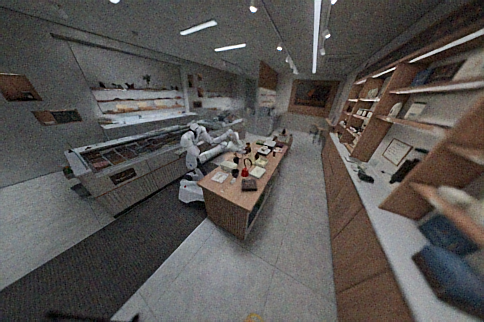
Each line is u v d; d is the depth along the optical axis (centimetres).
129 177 158.6
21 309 82.6
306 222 173.8
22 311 81.9
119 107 309.9
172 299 97.3
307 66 429.1
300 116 636.0
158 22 199.2
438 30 83.9
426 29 94.0
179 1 151.3
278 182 257.4
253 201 109.4
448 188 63.6
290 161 344.8
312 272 119.6
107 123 297.0
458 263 50.1
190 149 130.2
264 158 174.7
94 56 254.0
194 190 172.8
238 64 480.2
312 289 107.5
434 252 54.6
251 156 161.1
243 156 188.1
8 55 165.6
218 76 640.5
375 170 155.6
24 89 193.7
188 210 182.8
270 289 107.2
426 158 70.8
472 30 61.9
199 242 142.5
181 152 211.1
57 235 132.6
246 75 683.4
